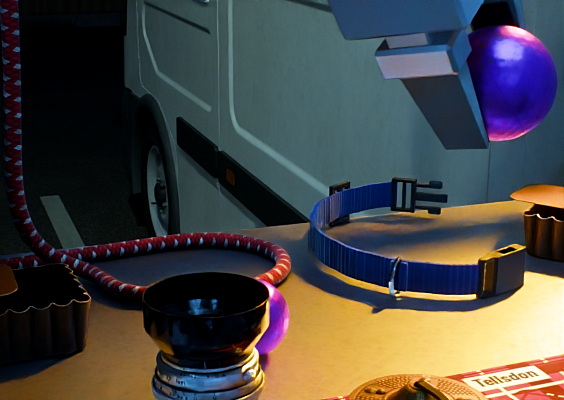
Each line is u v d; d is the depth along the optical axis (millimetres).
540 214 737
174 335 449
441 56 333
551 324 597
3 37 588
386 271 639
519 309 618
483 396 501
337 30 2346
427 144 1979
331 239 668
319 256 686
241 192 3117
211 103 3426
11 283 565
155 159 4495
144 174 4588
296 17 2589
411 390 487
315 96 2517
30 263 671
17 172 615
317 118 2518
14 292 593
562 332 586
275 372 535
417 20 327
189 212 3831
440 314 610
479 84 360
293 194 2714
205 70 3458
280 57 2732
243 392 466
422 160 2006
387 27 335
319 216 742
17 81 597
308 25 2516
